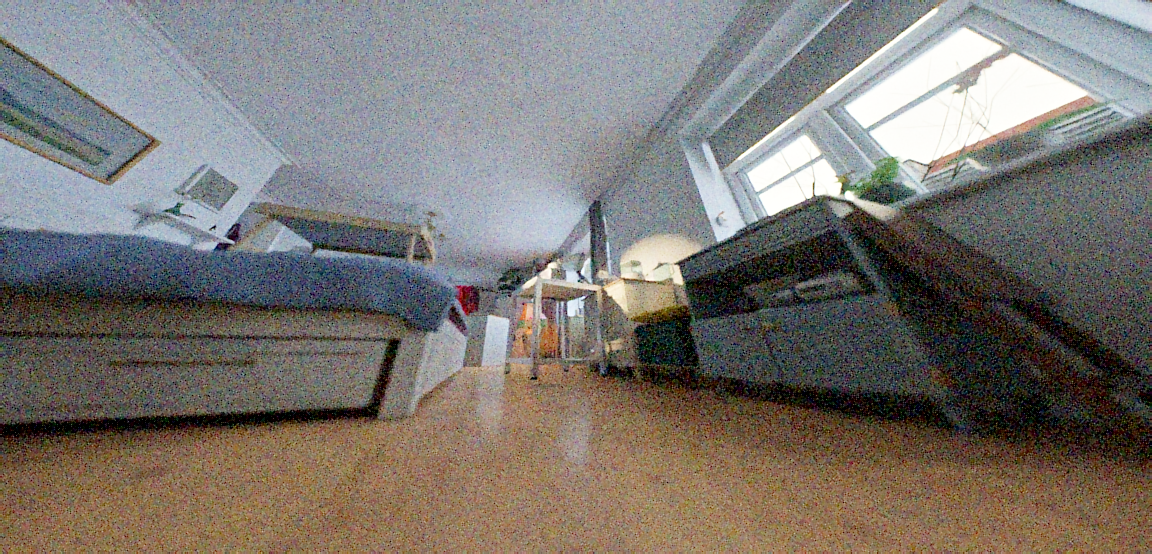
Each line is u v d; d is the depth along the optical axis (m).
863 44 1.136
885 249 0.604
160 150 1.649
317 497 0.260
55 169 1.277
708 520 0.227
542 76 1.781
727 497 0.263
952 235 0.685
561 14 1.454
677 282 1.756
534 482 0.292
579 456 0.366
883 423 0.545
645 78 1.791
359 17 1.470
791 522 0.224
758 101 1.603
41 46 1.194
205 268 0.575
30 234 0.546
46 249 0.492
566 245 4.552
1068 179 0.607
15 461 0.343
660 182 2.112
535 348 1.464
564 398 0.833
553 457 0.362
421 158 2.536
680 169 1.889
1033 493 0.272
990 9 0.880
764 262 0.932
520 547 0.194
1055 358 0.409
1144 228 0.529
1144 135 0.540
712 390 1.025
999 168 0.656
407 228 0.931
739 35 1.512
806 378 0.681
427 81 1.816
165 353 0.526
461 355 1.942
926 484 0.290
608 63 1.699
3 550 0.190
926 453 0.381
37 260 0.478
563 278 1.998
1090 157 0.587
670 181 1.985
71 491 0.270
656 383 1.257
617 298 1.711
